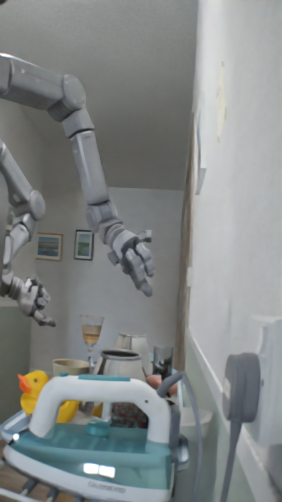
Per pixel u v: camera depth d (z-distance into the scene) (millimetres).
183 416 580
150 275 853
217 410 616
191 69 2013
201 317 1151
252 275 439
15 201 1183
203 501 601
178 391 966
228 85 666
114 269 4571
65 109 930
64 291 4646
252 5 394
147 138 3107
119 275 4551
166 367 865
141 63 2024
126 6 1547
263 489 246
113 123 2880
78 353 4512
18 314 2831
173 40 1769
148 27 1689
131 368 738
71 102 911
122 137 3139
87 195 968
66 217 4767
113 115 2740
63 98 907
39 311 1029
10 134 2533
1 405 2476
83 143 954
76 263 4665
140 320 4435
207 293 1011
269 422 219
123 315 4479
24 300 1012
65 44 1883
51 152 3629
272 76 335
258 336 267
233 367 254
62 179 4542
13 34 1777
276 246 333
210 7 929
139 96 2416
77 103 928
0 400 2464
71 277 4653
